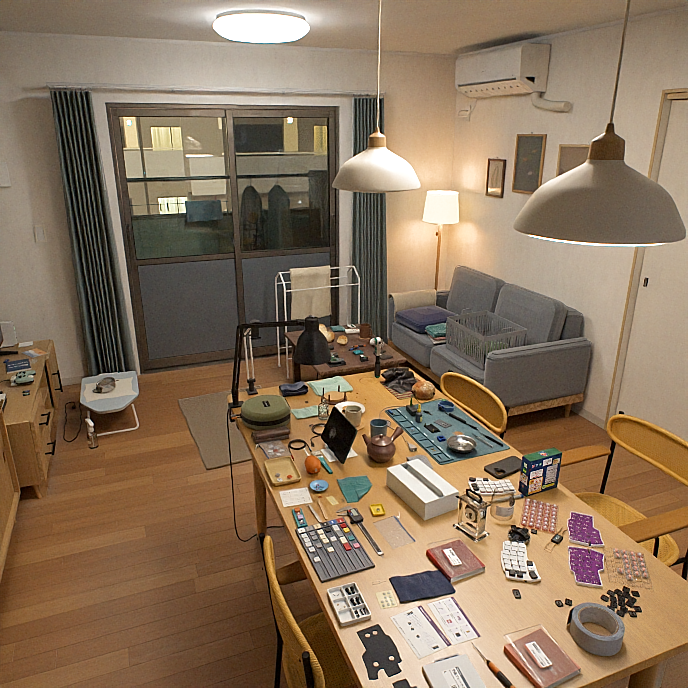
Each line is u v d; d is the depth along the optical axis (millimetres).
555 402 3724
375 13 3048
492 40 3954
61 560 2588
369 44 4128
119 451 3471
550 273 4006
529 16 3132
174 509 2937
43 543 2695
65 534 2755
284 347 4683
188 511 2921
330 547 1596
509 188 4302
